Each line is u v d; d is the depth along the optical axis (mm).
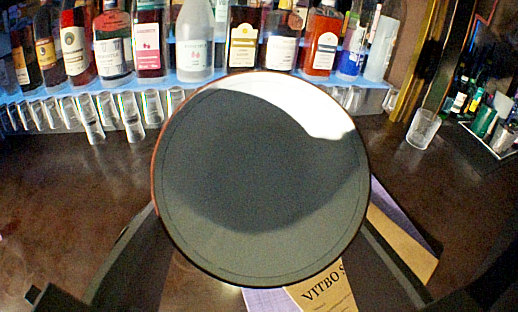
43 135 279
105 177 269
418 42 504
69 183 225
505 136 490
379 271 52
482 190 377
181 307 150
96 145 321
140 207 249
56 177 220
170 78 406
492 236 252
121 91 351
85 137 328
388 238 268
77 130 329
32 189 170
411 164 447
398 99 598
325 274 216
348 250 75
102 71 308
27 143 236
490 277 812
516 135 506
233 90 86
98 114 340
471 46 963
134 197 259
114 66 316
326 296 189
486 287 748
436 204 339
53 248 125
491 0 702
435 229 286
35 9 206
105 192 245
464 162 480
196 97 74
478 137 609
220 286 187
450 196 359
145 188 280
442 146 541
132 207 243
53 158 247
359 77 612
